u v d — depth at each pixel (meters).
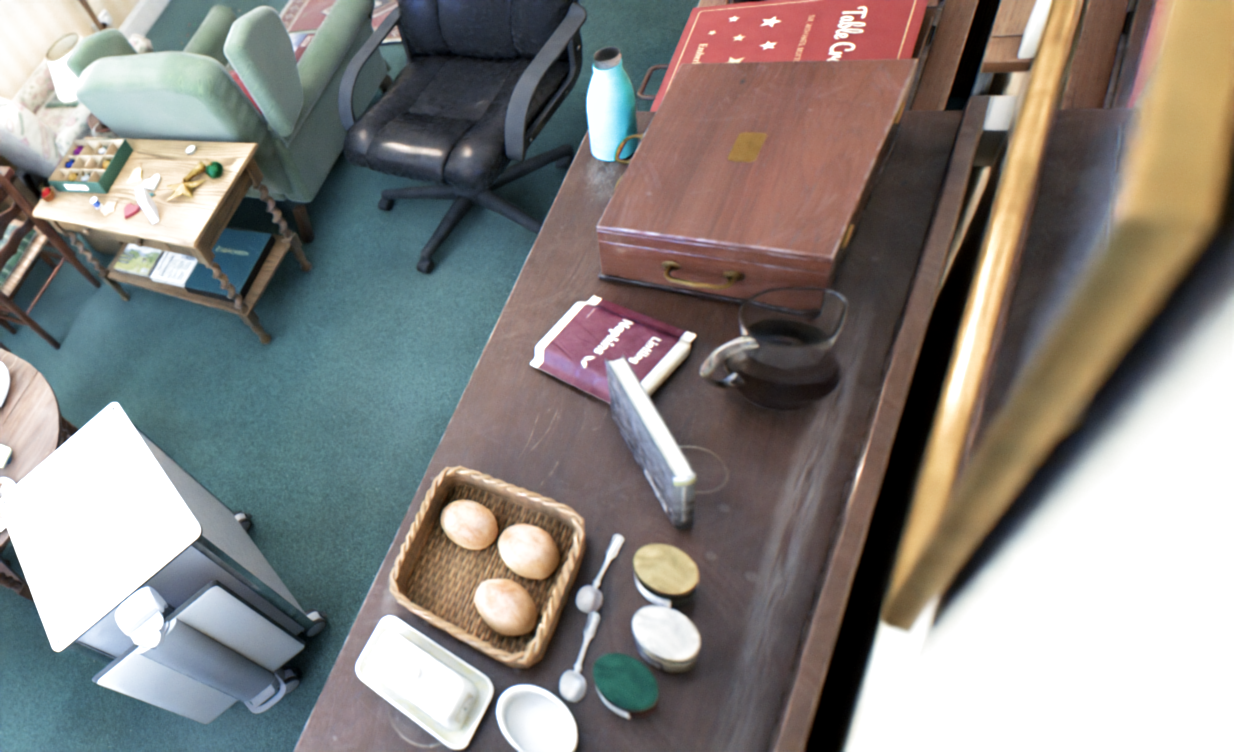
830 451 0.927
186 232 2.235
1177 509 0.238
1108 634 0.258
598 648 0.949
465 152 1.983
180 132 2.581
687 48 1.507
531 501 1.055
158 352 2.964
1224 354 0.240
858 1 1.354
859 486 0.824
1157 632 0.226
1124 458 0.292
